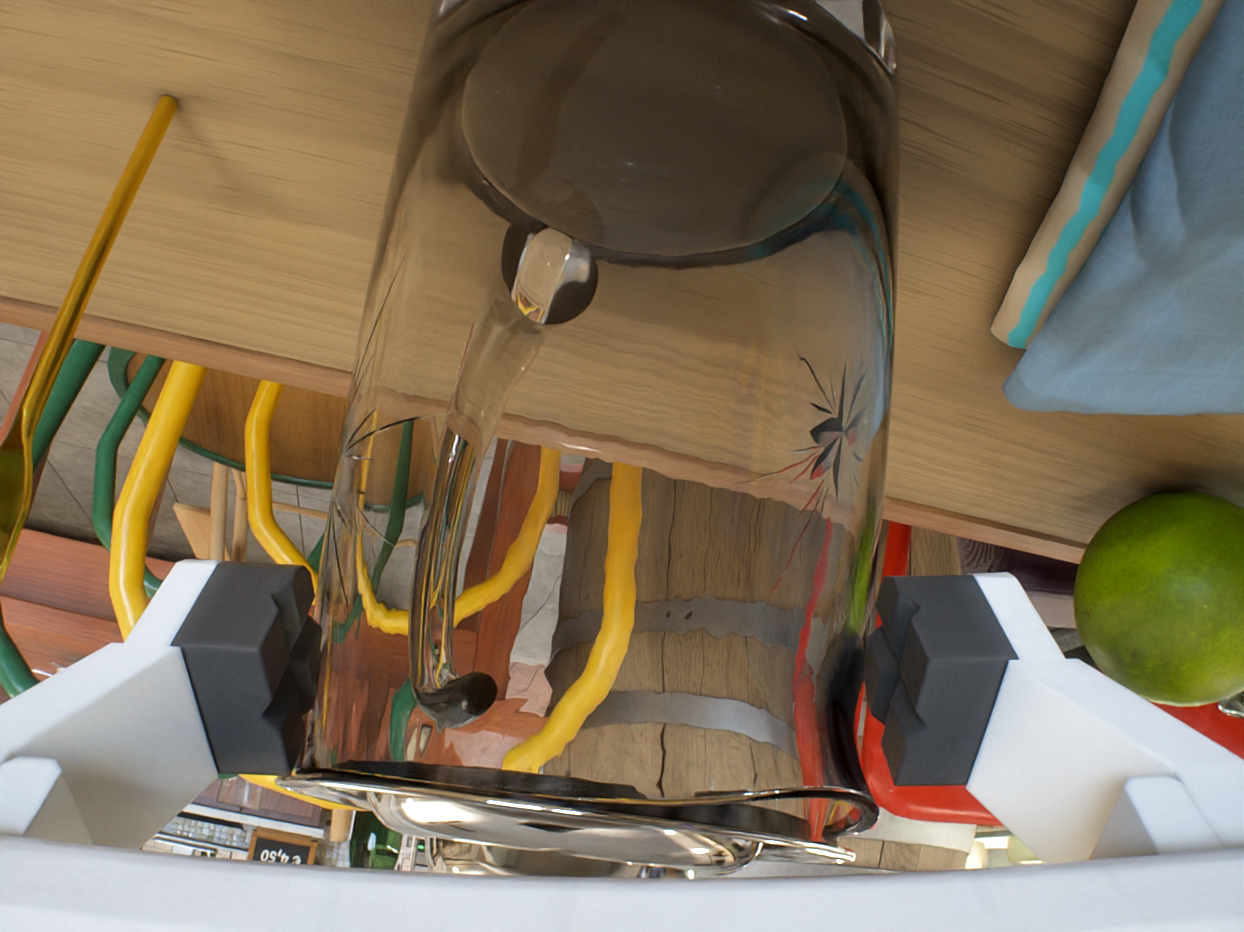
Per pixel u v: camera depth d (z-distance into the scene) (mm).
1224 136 145
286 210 220
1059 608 699
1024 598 96
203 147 201
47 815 67
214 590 94
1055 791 84
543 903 54
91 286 167
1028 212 190
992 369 247
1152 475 290
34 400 155
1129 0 139
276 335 277
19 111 192
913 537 1150
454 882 55
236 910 51
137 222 229
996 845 2370
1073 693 82
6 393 2189
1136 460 282
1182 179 153
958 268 211
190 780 91
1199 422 256
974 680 88
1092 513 322
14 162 209
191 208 222
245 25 167
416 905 53
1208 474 284
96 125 196
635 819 84
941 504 331
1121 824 70
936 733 92
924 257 209
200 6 163
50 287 263
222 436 1105
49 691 78
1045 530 341
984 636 90
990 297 219
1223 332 201
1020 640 89
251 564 99
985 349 239
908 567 1133
